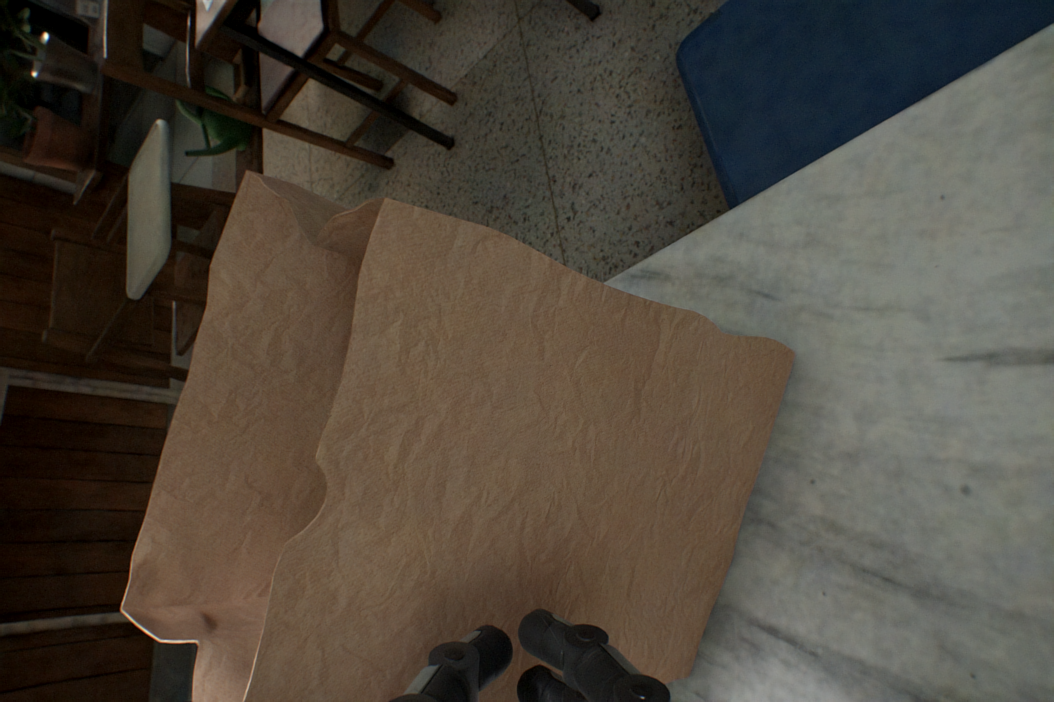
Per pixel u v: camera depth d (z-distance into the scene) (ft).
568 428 1.276
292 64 6.173
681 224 5.119
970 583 1.400
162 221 5.377
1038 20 2.827
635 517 1.458
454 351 1.044
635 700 0.722
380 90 8.694
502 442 1.160
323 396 1.498
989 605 1.374
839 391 1.636
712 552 1.692
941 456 1.470
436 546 1.123
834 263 1.699
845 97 3.300
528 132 6.541
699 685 1.751
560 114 6.270
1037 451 1.364
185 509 1.377
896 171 1.638
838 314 1.670
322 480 1.551
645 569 1.523
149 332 6.607
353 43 6.645
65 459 9.472
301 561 0.980
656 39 5.622
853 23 3.342
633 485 1.425
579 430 1.293
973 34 2.970
